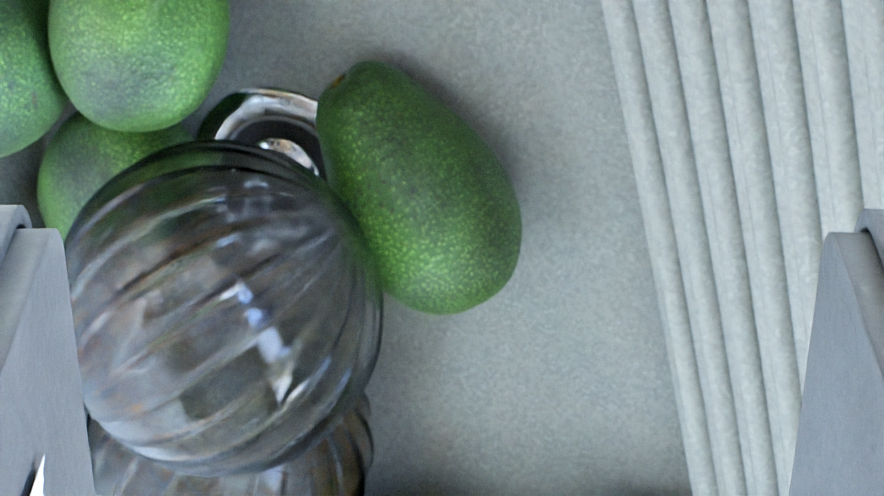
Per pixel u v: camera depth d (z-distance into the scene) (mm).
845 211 482
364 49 687
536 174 703
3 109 638
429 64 683
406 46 680
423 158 655
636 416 772
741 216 552
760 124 509
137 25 619
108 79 627
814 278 519
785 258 538
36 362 99
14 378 94
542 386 776
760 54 493
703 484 674
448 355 779
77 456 110
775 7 465
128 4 618
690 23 512
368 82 666
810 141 490
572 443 793
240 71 710
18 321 94
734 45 494
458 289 672
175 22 623
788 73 477
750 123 509
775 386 575
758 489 625
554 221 716
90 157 680
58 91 657
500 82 680
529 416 789
